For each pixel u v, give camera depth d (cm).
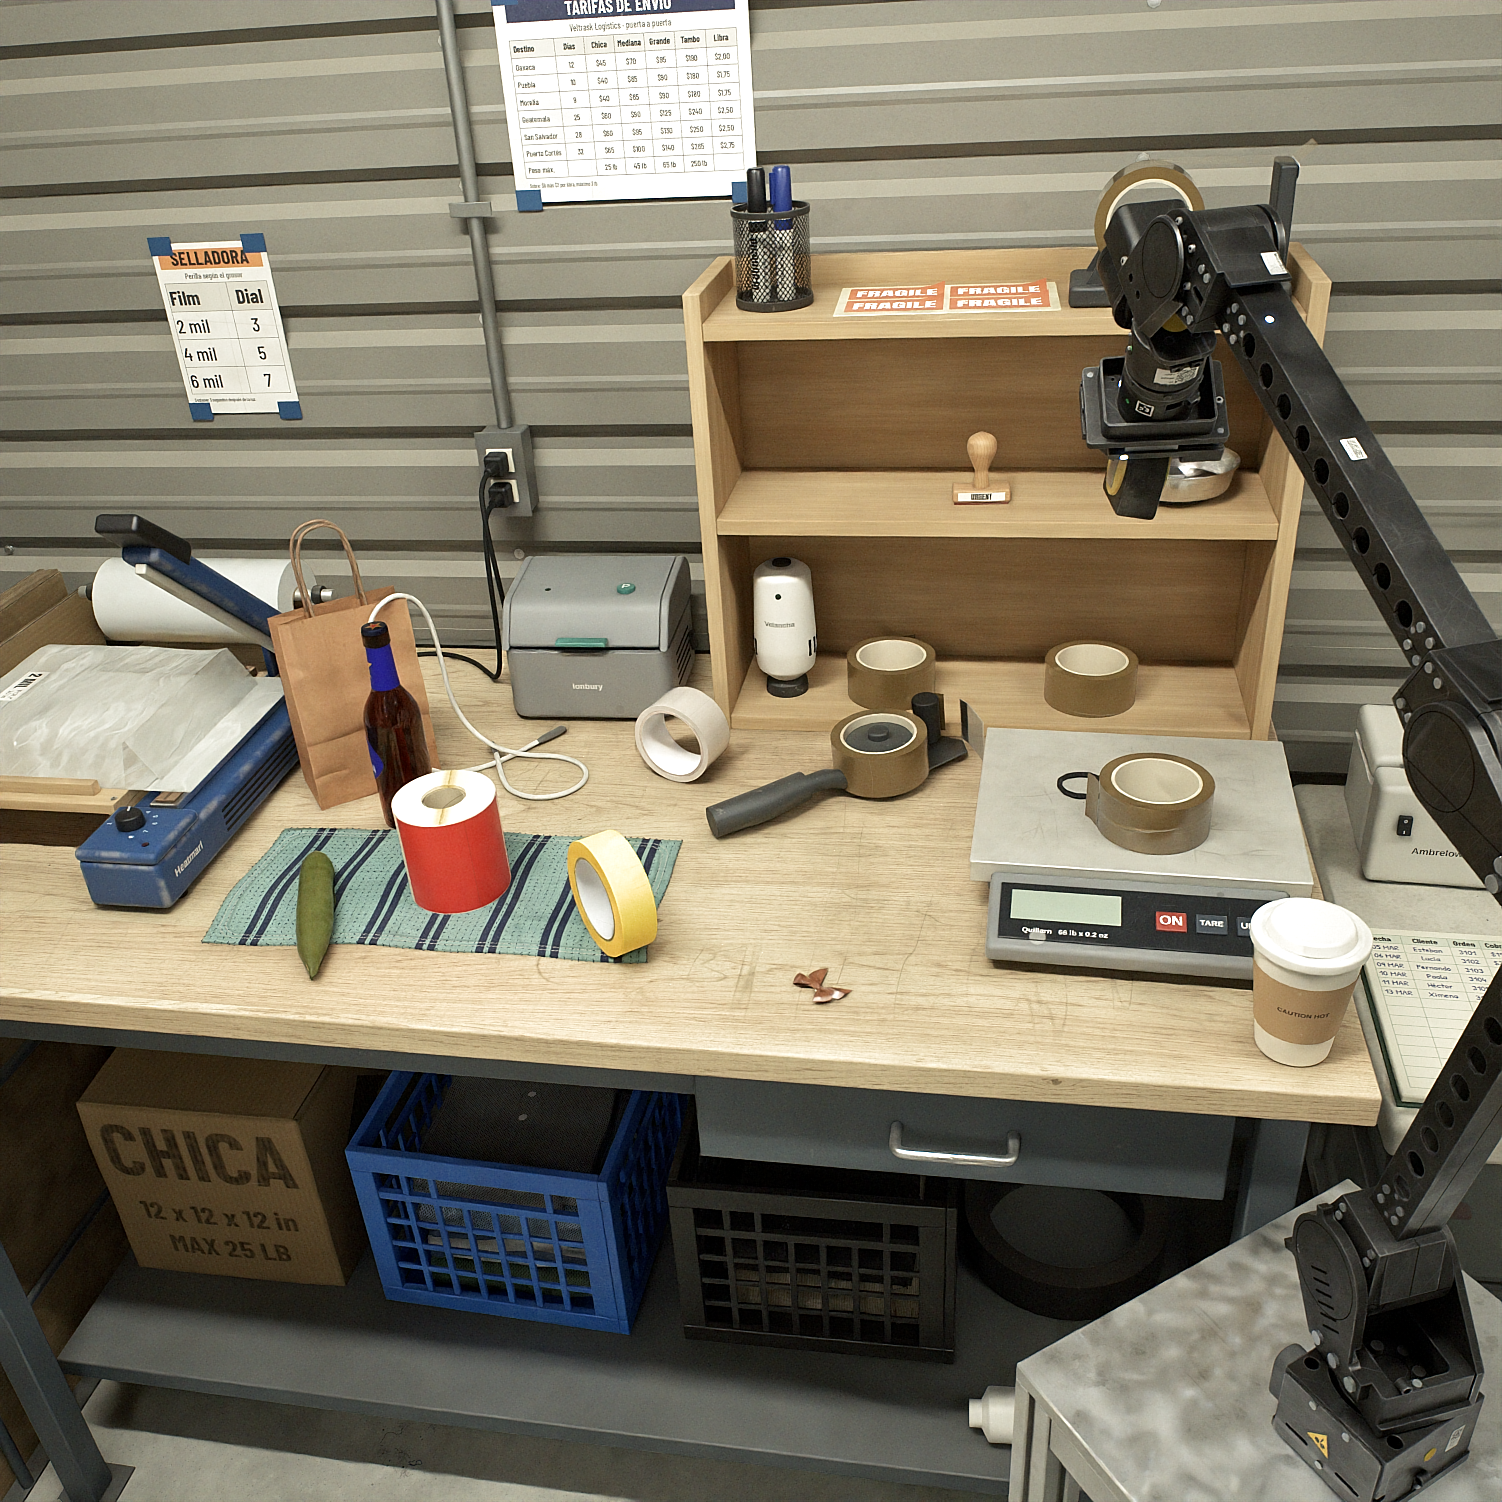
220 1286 188.7
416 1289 181.5
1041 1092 115.8
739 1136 128.0
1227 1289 111.1
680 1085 129.1
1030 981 124.9
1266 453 153.0
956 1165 125.2
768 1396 169.7
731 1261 167.5
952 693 168.4
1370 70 141.4
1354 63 141.5
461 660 188.6
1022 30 145.8
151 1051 184.3
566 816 153.2
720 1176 195.1
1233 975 120.9
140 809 145.2
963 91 148.9
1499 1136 82.8
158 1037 138.2
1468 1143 82.4
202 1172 179.5
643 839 148.0
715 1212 189.6
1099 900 126.3
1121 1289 174.5
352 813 156.5
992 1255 178.3
